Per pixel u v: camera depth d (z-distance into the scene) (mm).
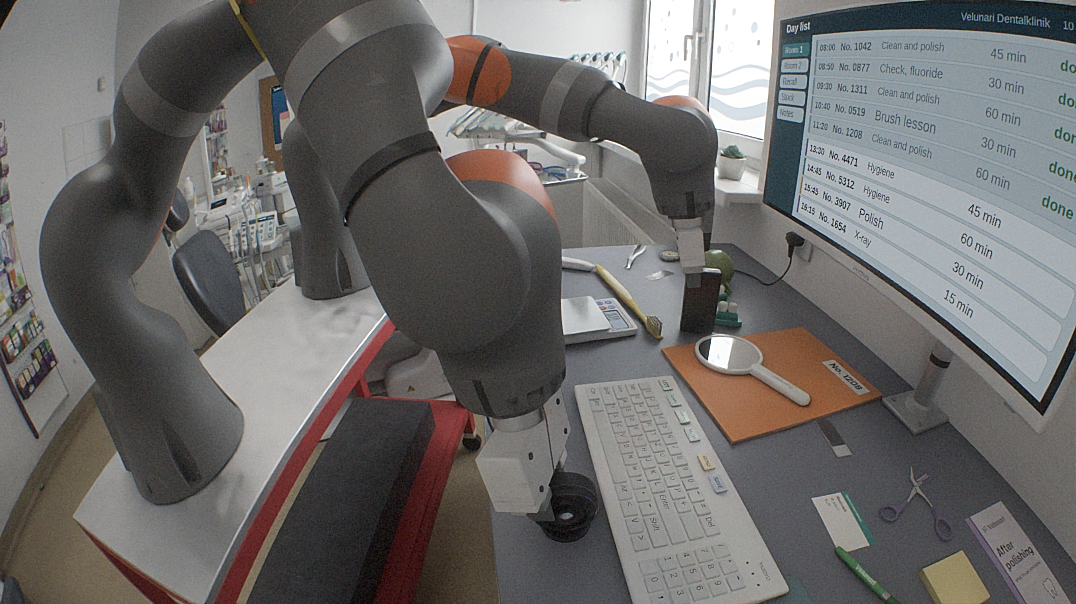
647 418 577
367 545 813
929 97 282
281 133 1388
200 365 428
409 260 232
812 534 433
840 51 387
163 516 323
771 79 933
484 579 1099
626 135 592
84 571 555
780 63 520
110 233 226
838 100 417
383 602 790
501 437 353
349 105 215
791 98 515
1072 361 183
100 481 313
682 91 1920
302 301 852
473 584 1081
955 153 271
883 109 348
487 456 329
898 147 341
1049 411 204
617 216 1833
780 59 518
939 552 389
